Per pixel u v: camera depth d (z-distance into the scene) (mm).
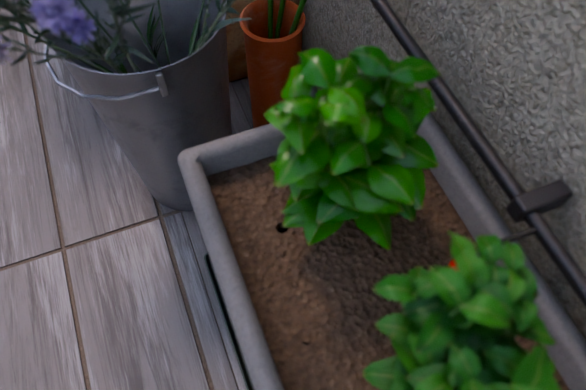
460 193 455
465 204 453
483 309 261
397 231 458
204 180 452
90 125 866
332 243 453
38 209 782
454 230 459
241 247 448
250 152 482
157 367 666
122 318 698
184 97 540
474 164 501
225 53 571
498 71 421
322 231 404
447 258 449
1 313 699
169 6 630
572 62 344
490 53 423
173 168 656
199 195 440
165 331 690
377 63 328
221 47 546
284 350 405
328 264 441
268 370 367
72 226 768
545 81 374
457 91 488
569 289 426
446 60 488
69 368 663
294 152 335
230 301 394
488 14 409
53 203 789
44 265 736
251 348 374
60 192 798
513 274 287
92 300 710
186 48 685
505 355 281
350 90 315
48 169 822
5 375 658
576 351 378
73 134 856
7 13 1006
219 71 565
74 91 508
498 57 415
